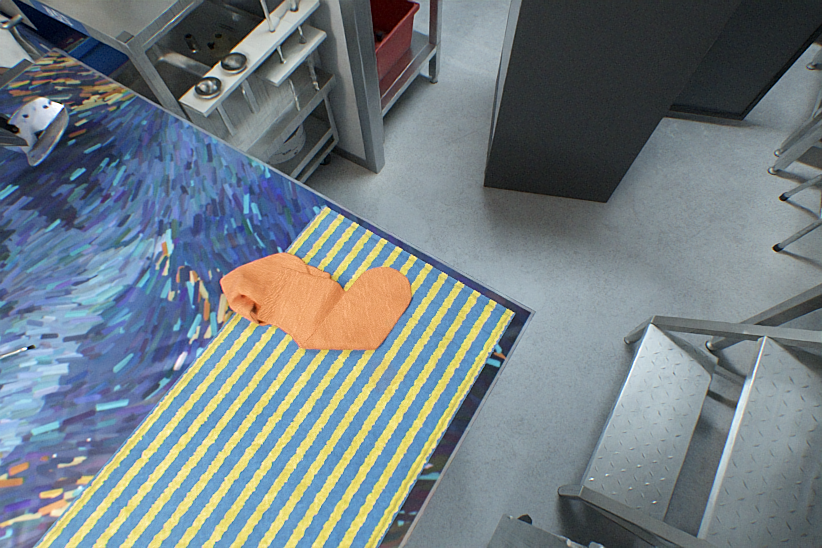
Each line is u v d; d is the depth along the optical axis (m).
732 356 1.486
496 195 1.755
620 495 1.145
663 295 1.577
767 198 1.730
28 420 0.610
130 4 0.935
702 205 1.722
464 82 1.997
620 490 1.150
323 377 0.624
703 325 1.221
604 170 1.542
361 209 1.740
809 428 1.014
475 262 1.641
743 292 1.576
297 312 0.658
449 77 2.011
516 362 1.491
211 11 1.419
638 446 1.192
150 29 0.885
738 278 1.598
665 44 1.100
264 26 1.108
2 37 1.072
